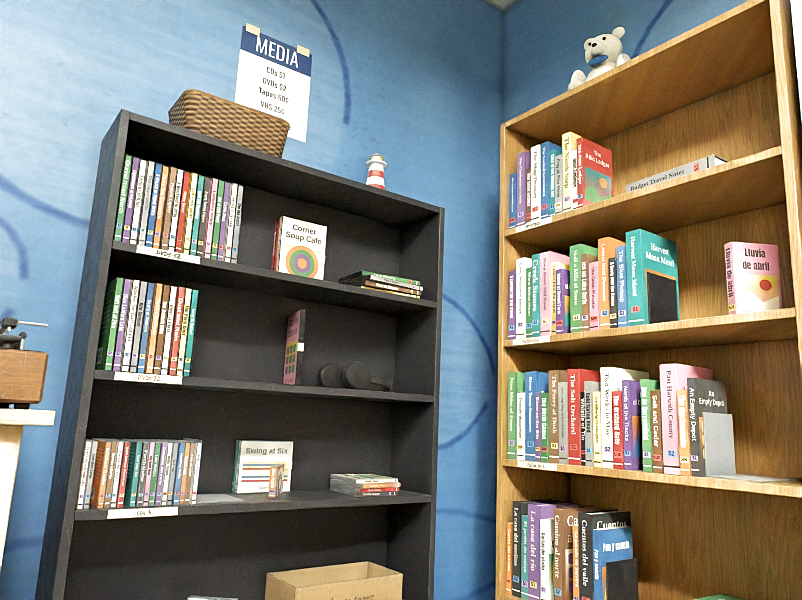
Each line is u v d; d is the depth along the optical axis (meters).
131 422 1.389
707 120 1.628
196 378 1.301
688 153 1.658
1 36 1.343
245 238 1.613
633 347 1.621
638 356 1.688
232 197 1.416
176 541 1.412
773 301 1.316
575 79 1.750
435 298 1.735
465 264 2.084
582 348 1.682
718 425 1.306
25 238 1.319
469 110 2.196
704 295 1.564
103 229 1.236
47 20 1.403
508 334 1.730
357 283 1.648
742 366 1.463
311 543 1.609
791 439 1.357
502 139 1.845
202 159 1.476
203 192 1.383
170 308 1.305
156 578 1.377
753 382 1.438
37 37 1.386
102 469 1.184
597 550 1.407
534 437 1.608
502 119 2.295
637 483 1.635
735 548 1.416
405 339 1.821
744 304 1.306
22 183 1.330
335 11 1.898
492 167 2.228
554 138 1.902
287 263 1.624
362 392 1.541
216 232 1.385
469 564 1.922
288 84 1.761
